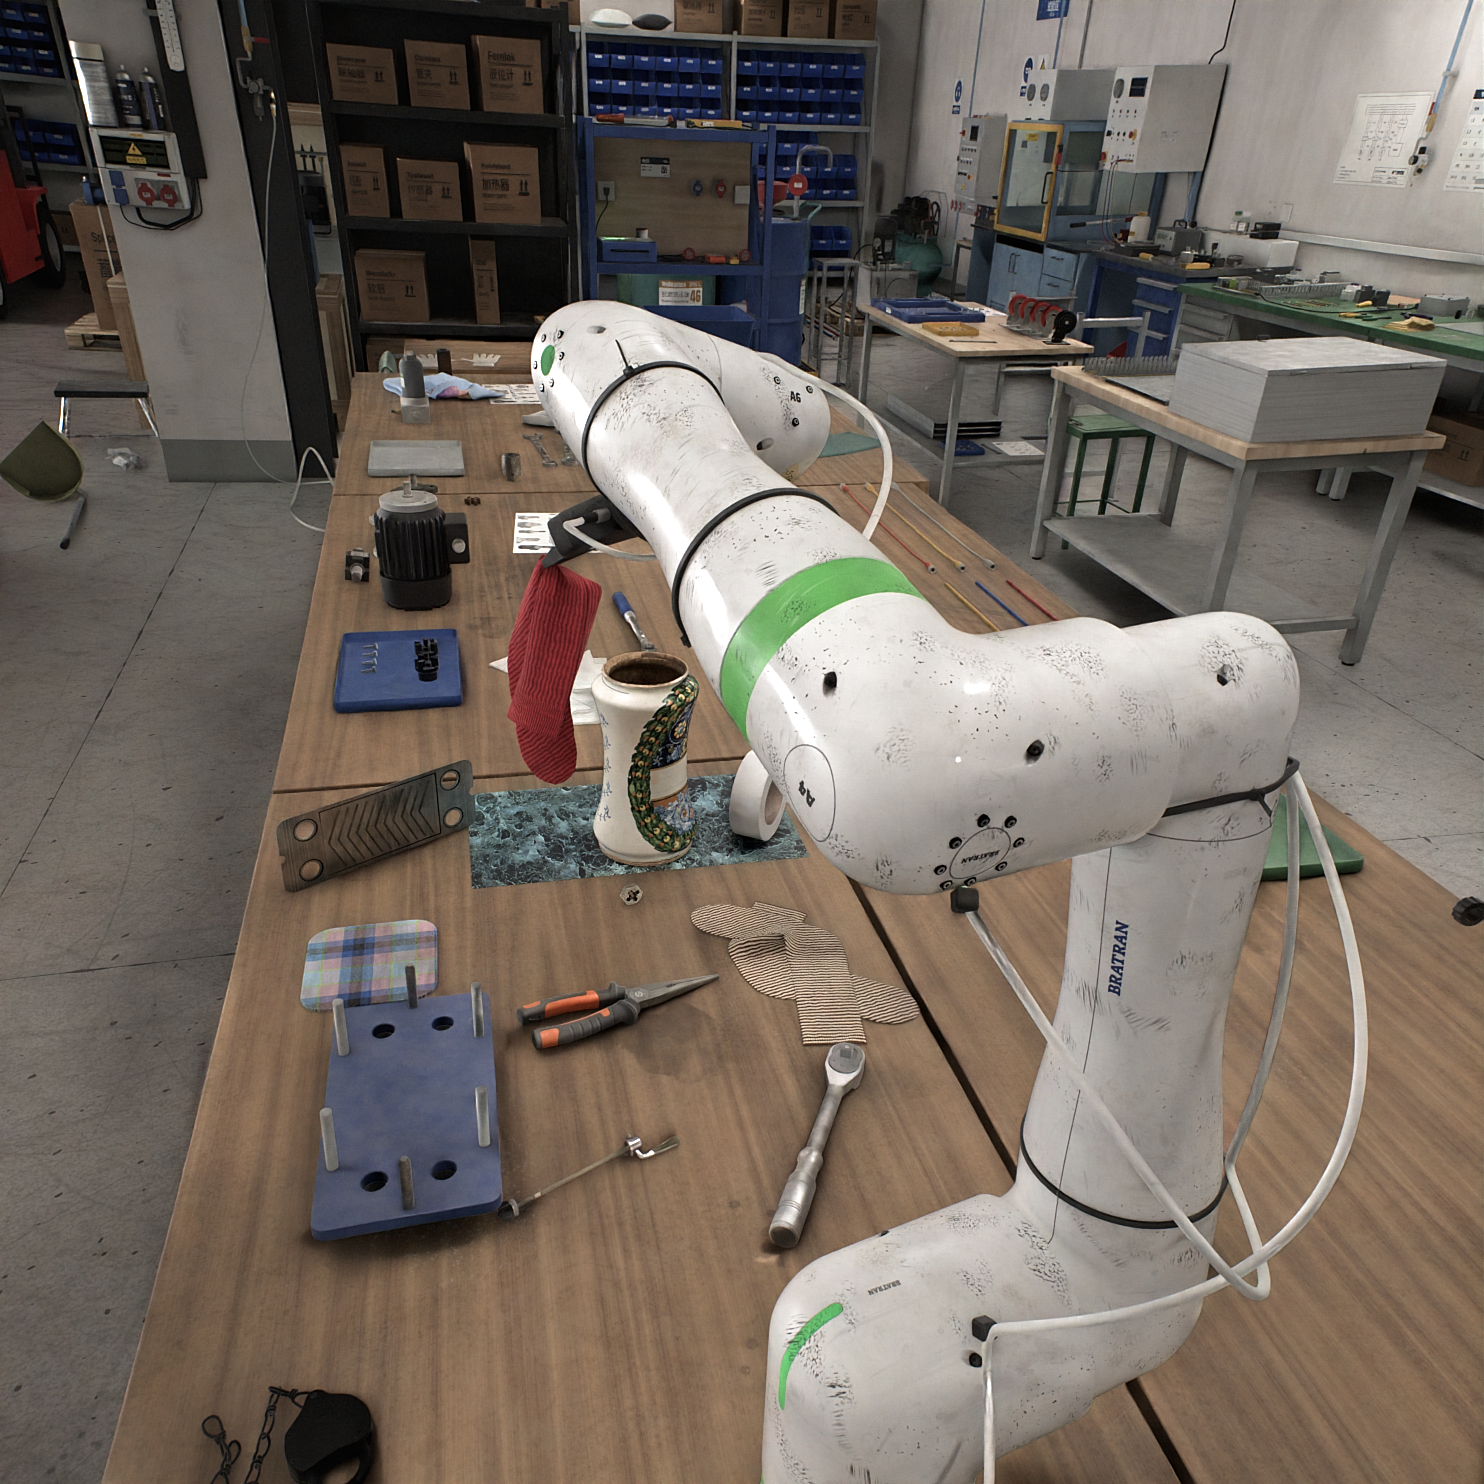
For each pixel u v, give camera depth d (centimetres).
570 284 707.3
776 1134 122.0
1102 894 71.7
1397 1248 114.1
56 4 1177.5
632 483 78.3
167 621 454.9
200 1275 106.9
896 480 340.8
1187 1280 80.1
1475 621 496.1
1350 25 740.2
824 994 140.6
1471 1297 110.3
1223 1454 96.5
